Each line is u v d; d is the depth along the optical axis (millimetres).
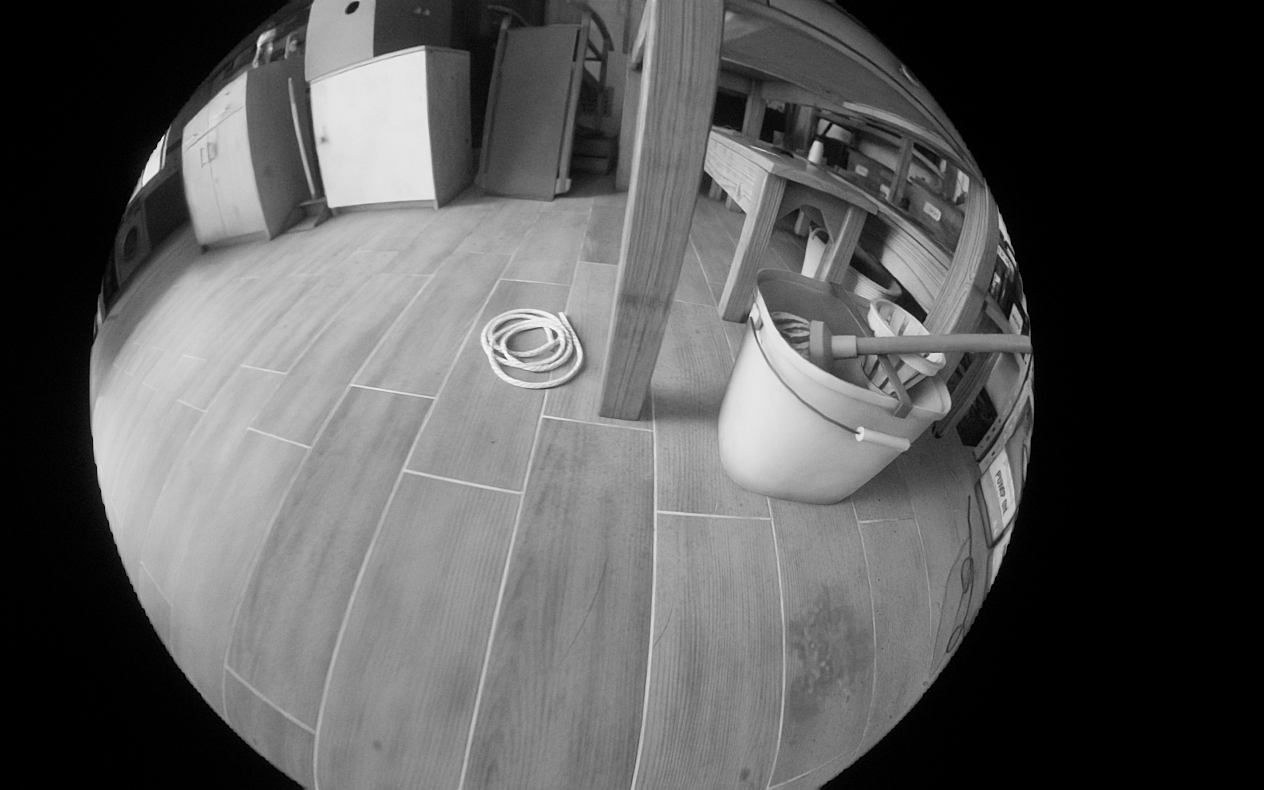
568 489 533
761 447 461
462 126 1378
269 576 378
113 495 311
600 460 571
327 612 365
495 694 325
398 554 442
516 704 318
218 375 657
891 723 156
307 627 342
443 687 324
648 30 240
